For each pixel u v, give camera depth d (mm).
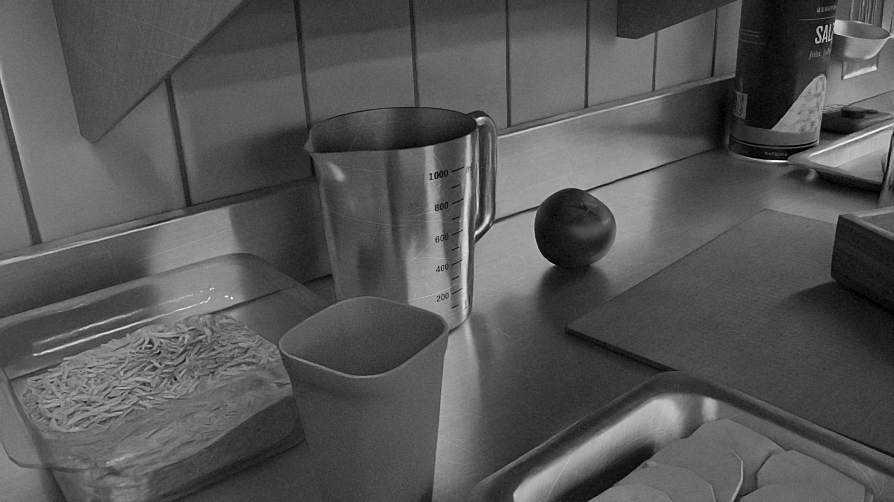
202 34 335
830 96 1069
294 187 621
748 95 874
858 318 554
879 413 454
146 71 403
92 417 424
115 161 562
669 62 896
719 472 355
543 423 466
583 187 821
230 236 598
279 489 422
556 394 492
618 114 823
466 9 708
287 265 634
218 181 612
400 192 510
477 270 661
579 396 489
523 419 470
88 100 503
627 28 818
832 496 335
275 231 620
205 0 324
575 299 607
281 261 630
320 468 370
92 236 541
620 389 494
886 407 459
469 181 539
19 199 531
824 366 501
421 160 504
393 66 679
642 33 805
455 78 722
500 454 441
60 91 528
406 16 673
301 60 628
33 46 512
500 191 752
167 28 365
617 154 839
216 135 601
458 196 531
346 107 662
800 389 479
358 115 593
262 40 603
